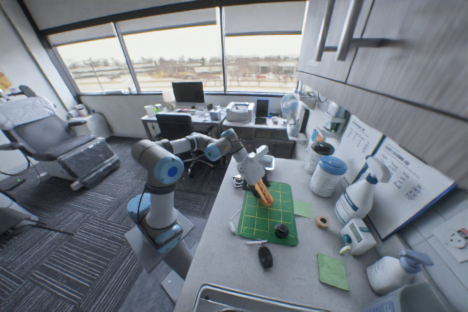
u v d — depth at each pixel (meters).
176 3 1.603
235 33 1.723
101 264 1.086
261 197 0.572
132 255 1.154
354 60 0.187
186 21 1.743
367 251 0.421
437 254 0.282
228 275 0.384
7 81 1.874
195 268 0.399
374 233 0.442
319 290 0.349
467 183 0.071
